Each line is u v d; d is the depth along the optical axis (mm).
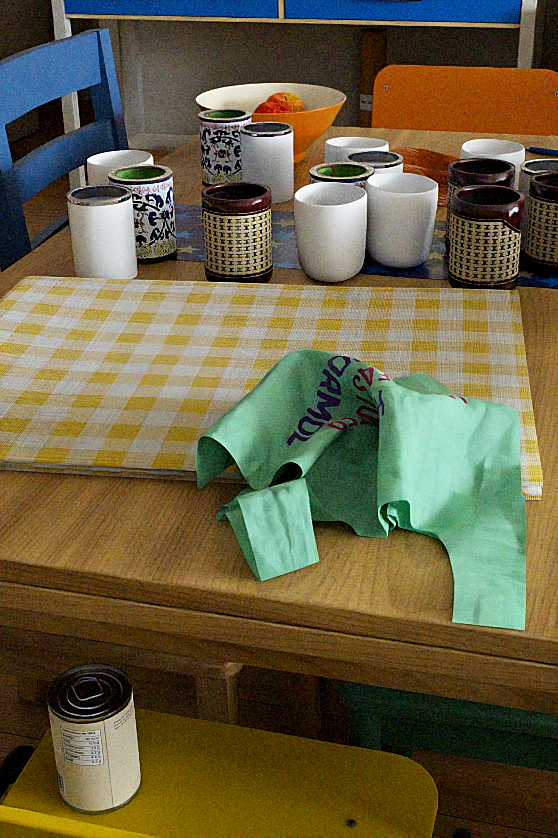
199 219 1553
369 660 782
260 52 3989
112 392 1046
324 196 1348
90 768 977
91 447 950
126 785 1003
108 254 1315
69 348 1138
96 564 818
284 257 1407
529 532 846
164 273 1365
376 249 1352
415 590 784
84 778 983
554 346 1152
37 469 940
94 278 1307
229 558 822
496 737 1131
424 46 3837
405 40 3844
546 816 1577
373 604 770
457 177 1353
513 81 2189
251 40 3979
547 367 1107
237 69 4037
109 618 827
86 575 814
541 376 1089
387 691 1133
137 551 832
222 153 1662
